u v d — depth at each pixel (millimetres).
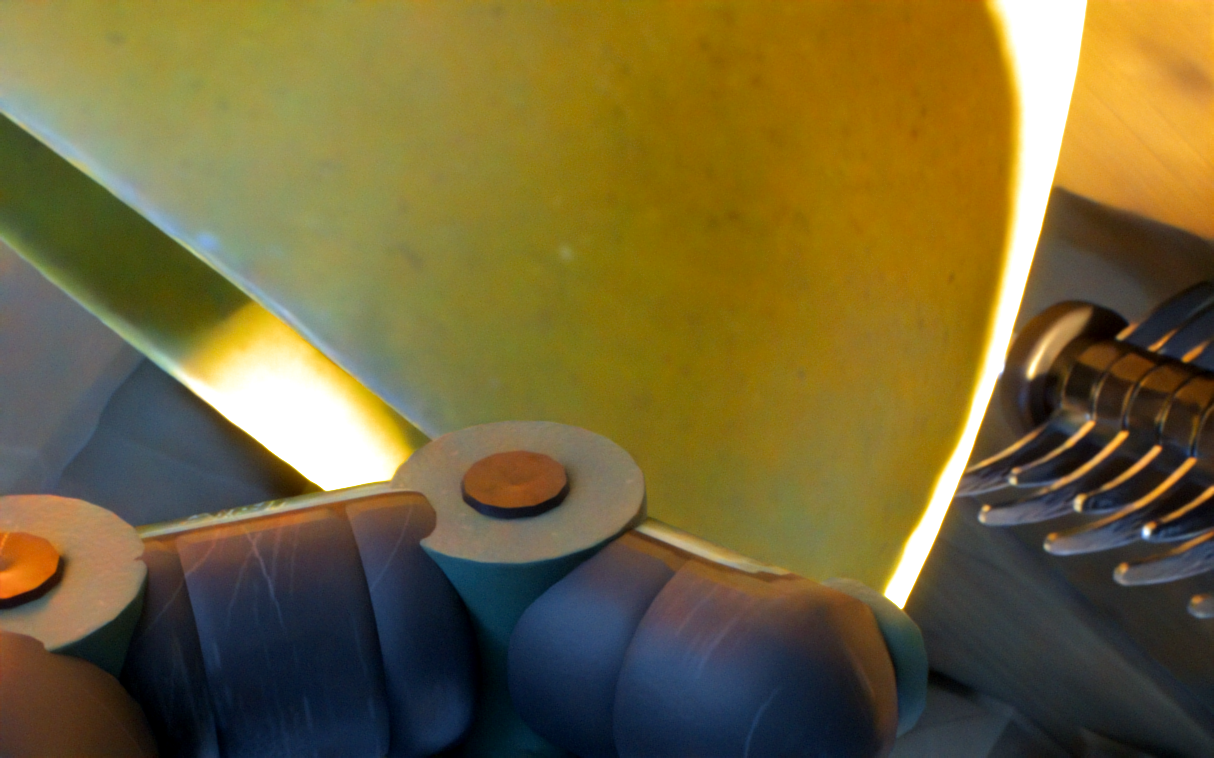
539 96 163
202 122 160
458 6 162
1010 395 278
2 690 121
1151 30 237
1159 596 414
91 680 124
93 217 249
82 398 471
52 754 119
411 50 161
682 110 166
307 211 159
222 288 254
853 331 176
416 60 161
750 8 168
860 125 173
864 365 177
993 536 456
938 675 612
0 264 449
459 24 162
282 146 160
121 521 132
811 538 178
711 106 167
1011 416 279
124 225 250
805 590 126
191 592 129
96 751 121
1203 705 473
